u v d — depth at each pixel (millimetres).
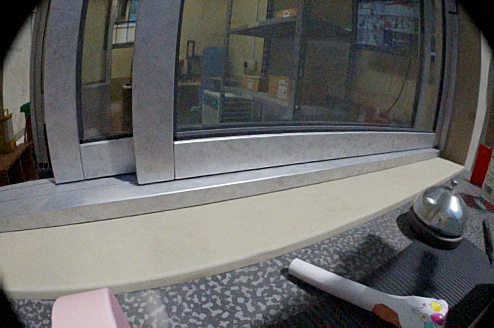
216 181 239
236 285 160
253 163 265
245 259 179
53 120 171
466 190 344
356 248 202
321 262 186
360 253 196
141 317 123
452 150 500
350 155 336
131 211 201
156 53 175
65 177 198
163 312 130
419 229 208
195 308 138
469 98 417
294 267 165
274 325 127
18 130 3271
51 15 125
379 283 157
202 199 231
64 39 145
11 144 886
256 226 212
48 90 157
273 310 142
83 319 52
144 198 202
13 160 809
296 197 263
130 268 149
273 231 207
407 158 397
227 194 241
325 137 299
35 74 1432
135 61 169
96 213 185
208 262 168
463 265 161
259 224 215
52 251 142
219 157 243
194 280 160
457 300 124
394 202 271
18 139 3289
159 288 148
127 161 227
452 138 495
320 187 290
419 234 207
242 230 205
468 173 448
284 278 169
